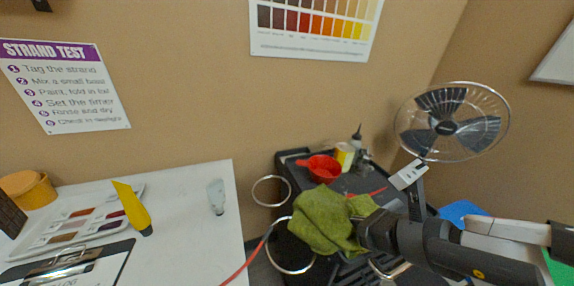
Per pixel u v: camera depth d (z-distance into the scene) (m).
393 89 0.941
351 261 0.361
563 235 0.179
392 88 0.934
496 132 0.711
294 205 0.491
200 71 0.540
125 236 0.421
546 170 0.690
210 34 0.506
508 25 0.738
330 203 0.494
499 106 0.788
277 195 0.979
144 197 0.526
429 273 0.806
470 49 0.857
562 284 0.559
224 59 0.551
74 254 0.375
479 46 0.826
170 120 0.573
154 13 0.439
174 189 0.563
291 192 0.587
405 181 0.264
